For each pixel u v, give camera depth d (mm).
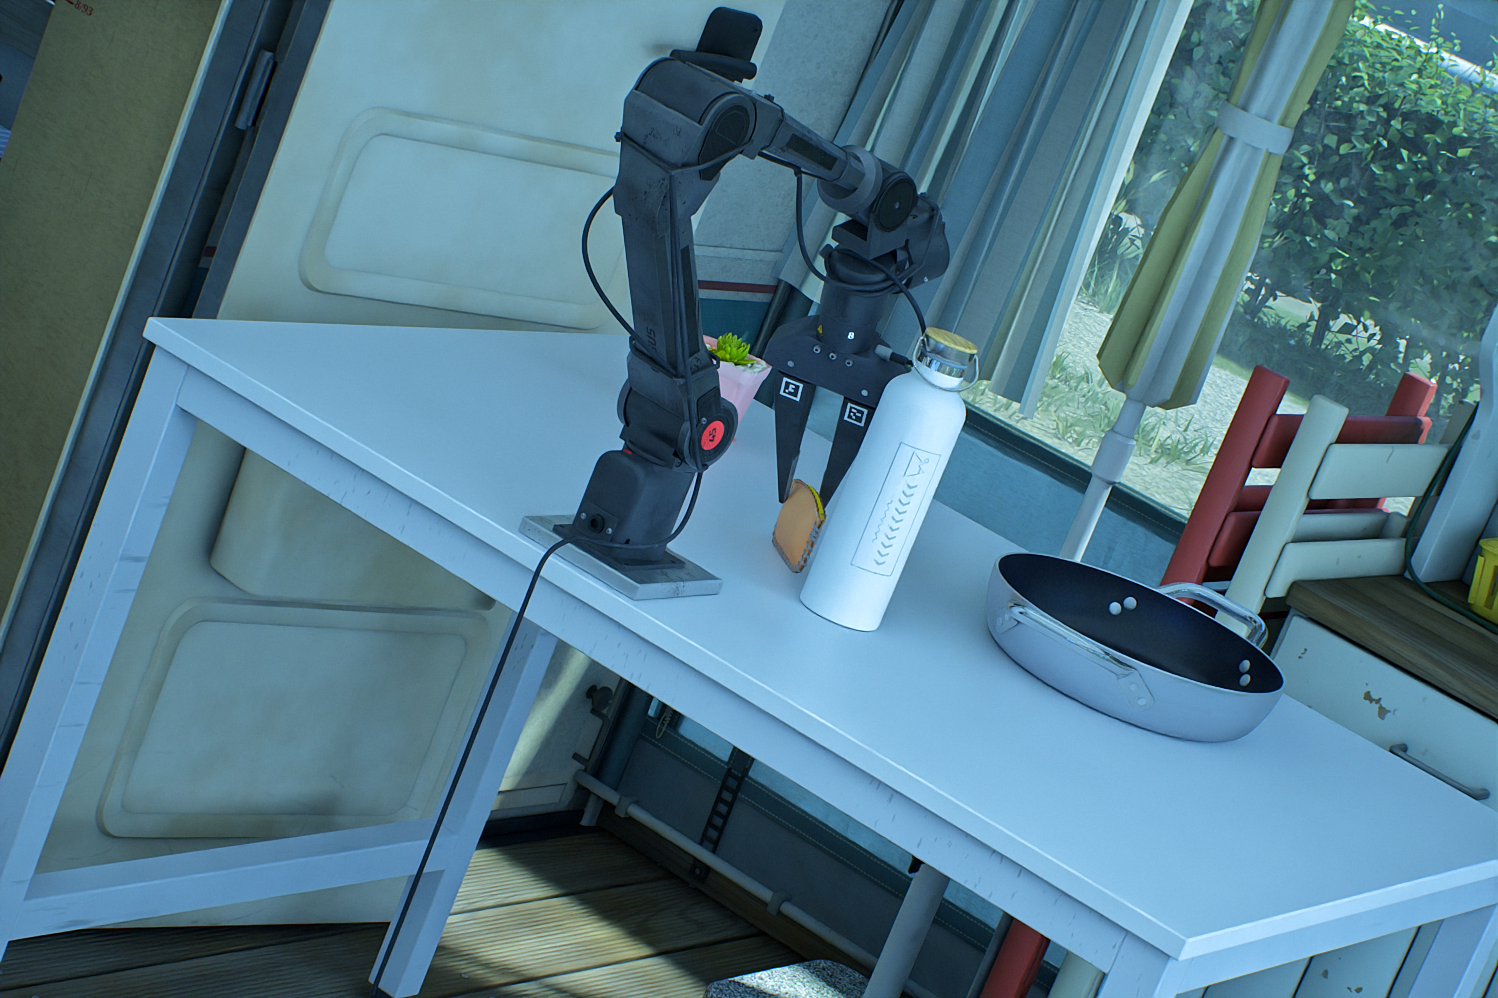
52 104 3984
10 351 4021
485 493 3257
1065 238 4529
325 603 4071
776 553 3432
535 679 4083
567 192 4039
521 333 3842
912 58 4596
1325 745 3534
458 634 4230
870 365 3298
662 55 4042
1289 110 4119
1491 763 3803
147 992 3992
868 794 3013
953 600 3512
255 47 3745
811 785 3040
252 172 3771
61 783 3498
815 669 3143
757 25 4104
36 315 4001
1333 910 3095
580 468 3449
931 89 4617
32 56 5351
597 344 3922
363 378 3454
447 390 3526
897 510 3264
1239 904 2987
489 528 3187
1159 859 3017
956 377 3253
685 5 4032
